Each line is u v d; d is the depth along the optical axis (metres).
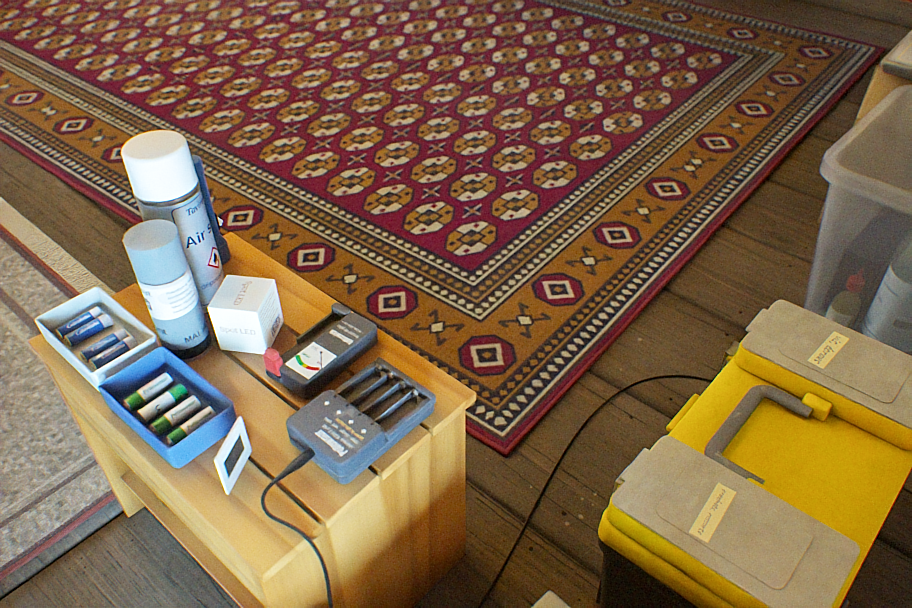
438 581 0.968
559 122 1.836
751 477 0.798
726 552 0.709
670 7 2.374
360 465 0.696
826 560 0.703
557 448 1.122
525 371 1.228
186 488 0.692
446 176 1.662
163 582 0.971
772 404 0.891
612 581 0.840
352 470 0.688
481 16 2.337
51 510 1.043
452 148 1.750
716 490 0.759
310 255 1.459
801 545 0.714
